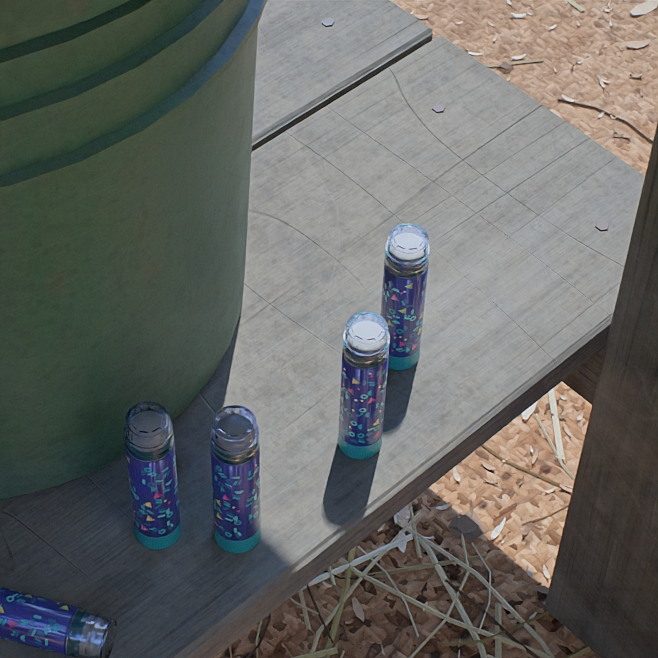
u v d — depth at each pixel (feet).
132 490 1.839
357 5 2.551
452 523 2.723
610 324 2.158
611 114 3.369
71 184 1.585
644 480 2.227
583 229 2.255
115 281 1.735
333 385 2.071
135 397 1.911
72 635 1.779
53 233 1.624
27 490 1.937
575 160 2.342
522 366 2.098
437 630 2.594
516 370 2.093
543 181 2.313
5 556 1.898
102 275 1.713
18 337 1.718
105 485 1.965
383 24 2.523
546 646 2.577
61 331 1.742
